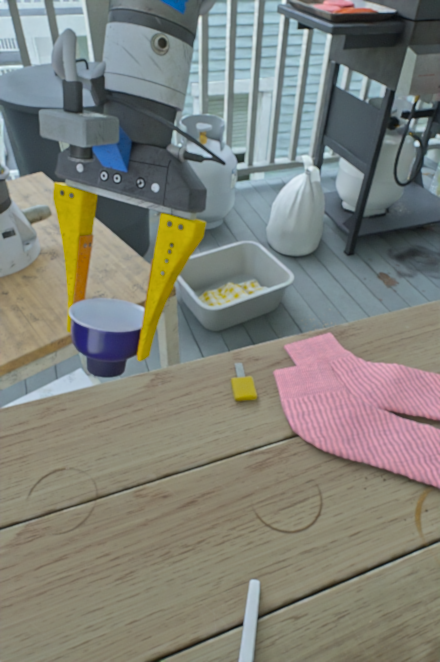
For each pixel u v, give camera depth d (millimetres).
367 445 422
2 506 376
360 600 333
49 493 385
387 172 1879
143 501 383
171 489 391
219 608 326
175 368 493
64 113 280
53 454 412
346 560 353
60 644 308
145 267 675
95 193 383
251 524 371
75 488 389
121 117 322
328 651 309
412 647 312
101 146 319
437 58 1445
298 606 329
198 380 481
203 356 1545
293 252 1973
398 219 2068
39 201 811
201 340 1600
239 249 1812
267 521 373
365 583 341
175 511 377
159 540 360
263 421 446
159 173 330
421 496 393
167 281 360
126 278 654
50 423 436
